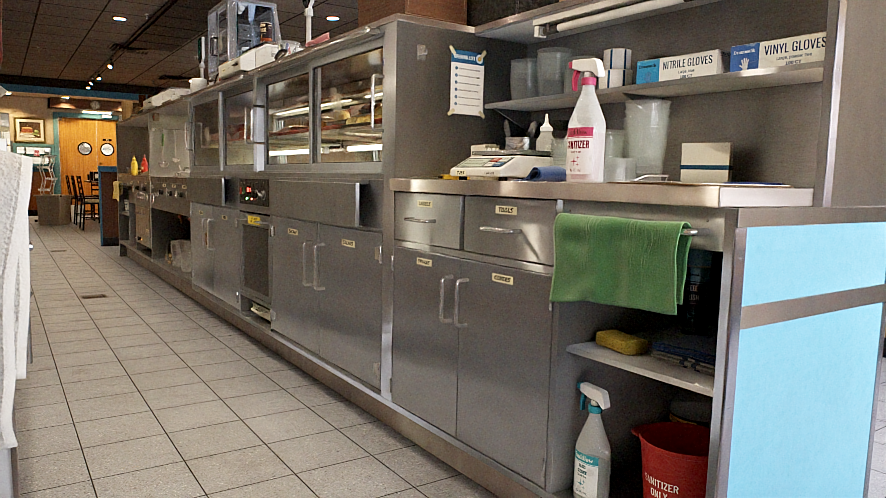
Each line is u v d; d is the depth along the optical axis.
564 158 1.689
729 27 1.765
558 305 1.566
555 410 1.595
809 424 1.411
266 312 3.401
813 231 1.335
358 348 2.452
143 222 5.919
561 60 2.124
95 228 10.704
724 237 1.200
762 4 1.686
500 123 2.401
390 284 2.231
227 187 3.737
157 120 5.477
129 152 7.123
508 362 1.730
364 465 2.103
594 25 2.106
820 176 1.351
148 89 13.653
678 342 1.469
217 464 2.084
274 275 3.163
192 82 4.523
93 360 3.200
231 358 3.295
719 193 1.183
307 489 1.932
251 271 3.474
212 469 2.047
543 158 1.799
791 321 1.323
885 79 1.452
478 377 1.842
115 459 2.100
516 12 2.126
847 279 1.439
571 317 1.592
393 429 2.411
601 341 1.579
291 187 2.799
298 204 2.743
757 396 1.280
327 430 2.387
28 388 2.762
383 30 2.195
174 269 5.063
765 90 1.691
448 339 1.957
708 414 1.676
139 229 6.102
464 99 2.301
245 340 3.661
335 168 2.573
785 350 1.321
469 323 1.866
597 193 1.423
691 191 1.230
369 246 2.344
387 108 2.196
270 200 3.163
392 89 2.163
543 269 1.603
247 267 3.513
